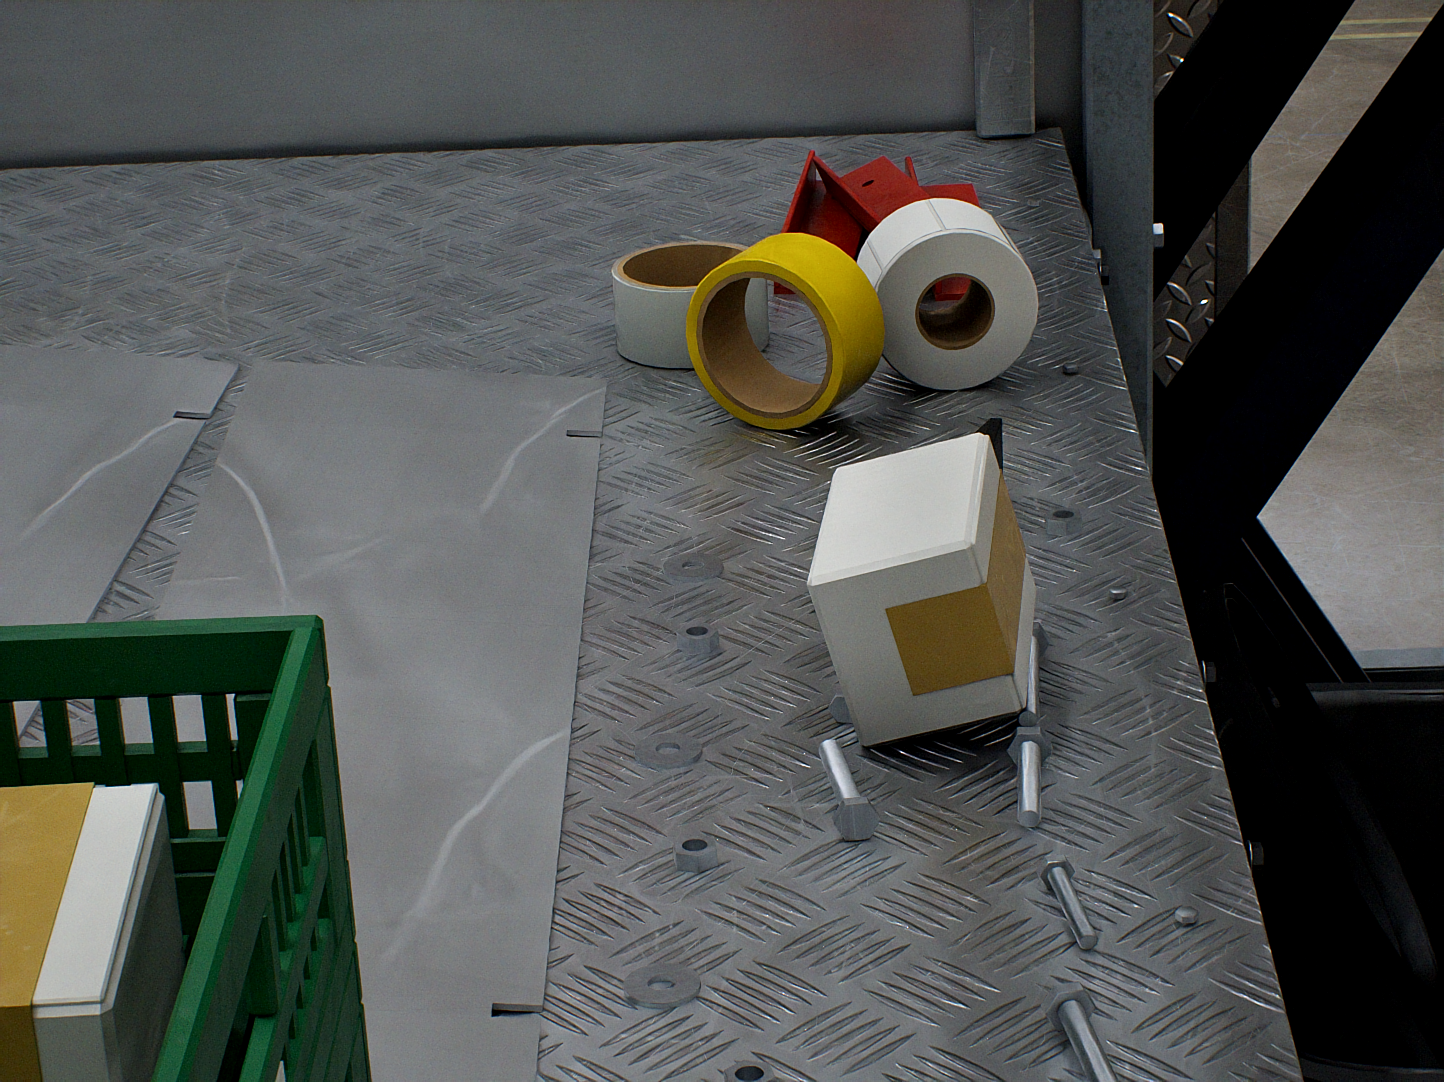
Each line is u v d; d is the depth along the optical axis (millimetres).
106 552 1691
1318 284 2624
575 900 1346
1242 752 2410
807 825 1395
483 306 2029
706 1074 1221
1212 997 1254
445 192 2250
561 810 1412
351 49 2330
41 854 969
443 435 1799
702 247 1966
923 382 1852
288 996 946
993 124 2298
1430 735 2434
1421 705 2428
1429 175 2584
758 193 2214
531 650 1556
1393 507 4322
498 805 1413
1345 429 4580
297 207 2235
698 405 1855
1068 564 1631
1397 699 2429
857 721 1450
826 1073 1218
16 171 2347
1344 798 2422
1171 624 1561
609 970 1294
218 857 1066
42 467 1788
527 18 2318
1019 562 1520
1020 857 1361
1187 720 1468
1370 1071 1967
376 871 1354
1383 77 6197
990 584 1425
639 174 2267
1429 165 2581
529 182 2262
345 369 1884
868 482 1511
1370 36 6467
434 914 1325
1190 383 2827
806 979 1280
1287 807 2228
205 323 2024
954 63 2324
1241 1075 1203
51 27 2328
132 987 930
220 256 2145
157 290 2087
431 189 2258
